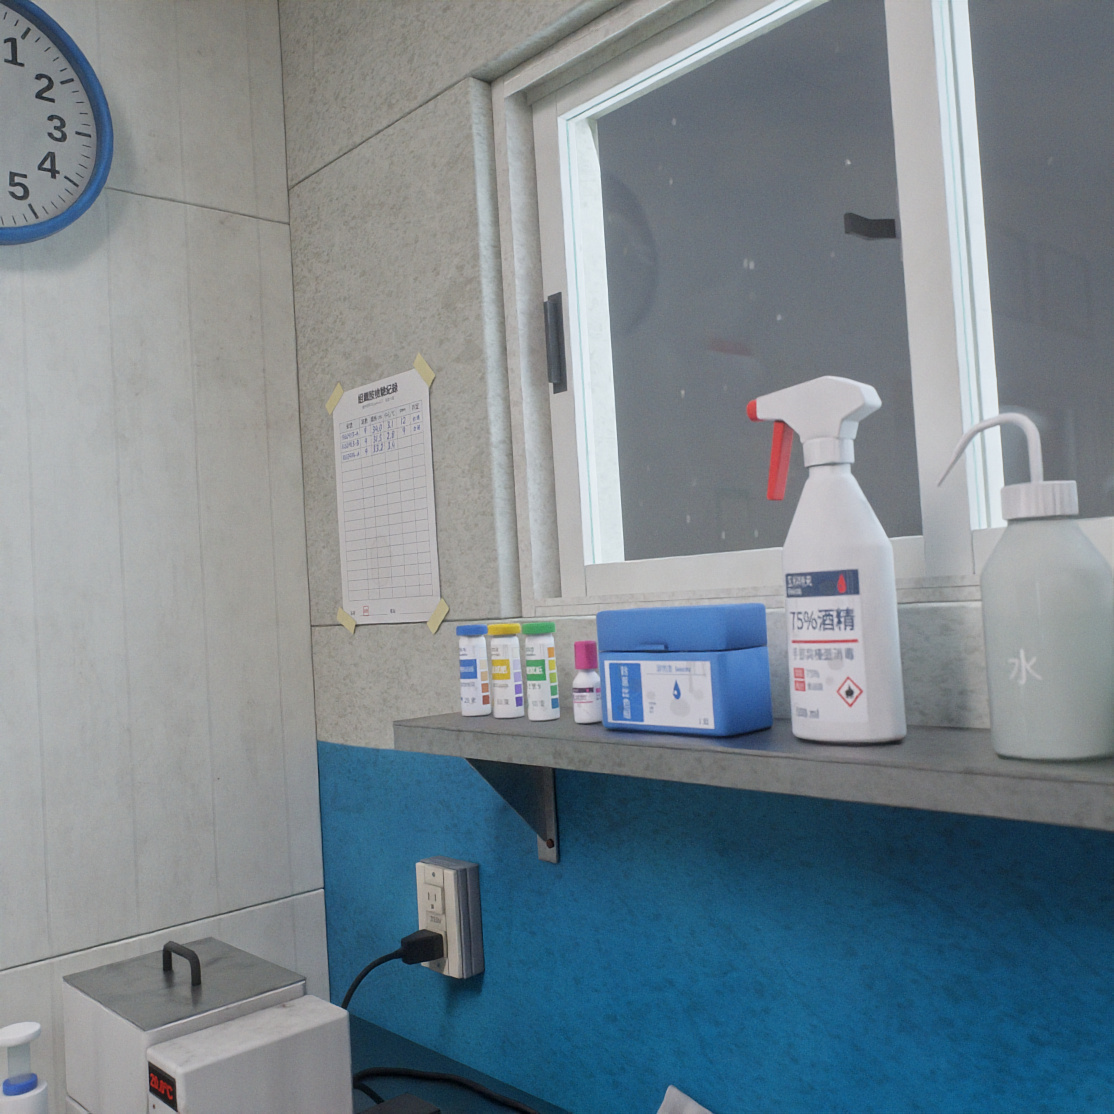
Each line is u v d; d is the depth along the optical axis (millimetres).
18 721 1222
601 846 1078
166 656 1341
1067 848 746
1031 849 764
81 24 1323
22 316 1254
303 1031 1017
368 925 1390
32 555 1244
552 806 1119
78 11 1321
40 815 1231
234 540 1411
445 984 1272
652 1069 1033
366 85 1356
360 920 1403
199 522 1381
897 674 739
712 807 973
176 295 1381
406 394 1303
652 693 862
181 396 1376
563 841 1118
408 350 1301
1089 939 736
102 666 1288
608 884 1072
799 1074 911
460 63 1217
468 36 1206
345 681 1419
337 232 1412
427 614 1280
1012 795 617
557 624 1118
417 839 1307
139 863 1301
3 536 1225
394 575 1328
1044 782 603
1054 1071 755
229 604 1400
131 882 1294
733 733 814
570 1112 1110
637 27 1103
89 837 1265
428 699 1285
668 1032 1017
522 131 1225
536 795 1120
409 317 1298
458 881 1202
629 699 881
